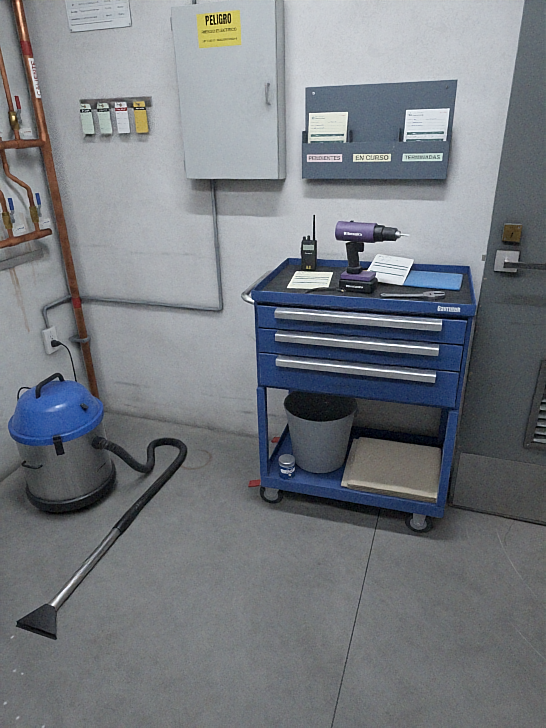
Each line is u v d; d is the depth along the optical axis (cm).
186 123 190.1
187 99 186.3
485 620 157.9
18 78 210.8
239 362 238.1
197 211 213.9
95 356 265.9
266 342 172.1
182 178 210.0
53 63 207.8
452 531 192.3
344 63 174.0
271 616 161.2
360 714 133.8
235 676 144.0
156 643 153.8
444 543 186.9
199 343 241.1
